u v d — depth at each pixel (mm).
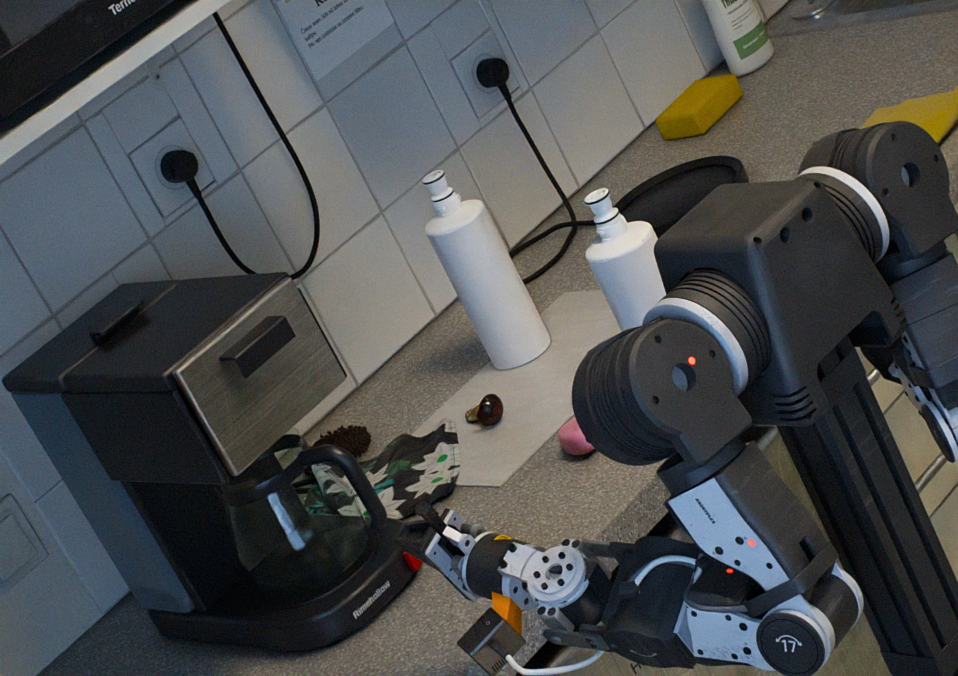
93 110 2607
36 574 2554
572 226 2995
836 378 1935
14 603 2535
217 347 2185
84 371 2264
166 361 2183
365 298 2866
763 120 3041
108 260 2616
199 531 2394
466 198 2981
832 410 1935
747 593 1857
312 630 2290
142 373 2185
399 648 2238
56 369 2307
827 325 1886
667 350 1807
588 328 2698
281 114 2784
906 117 2815
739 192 1925
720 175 2893
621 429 1817
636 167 3099
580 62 3123
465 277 2645
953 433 2020
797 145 2912
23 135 2093
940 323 1993
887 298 1931
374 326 2875
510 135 3034
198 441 2184
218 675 2357
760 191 1907
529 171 3056
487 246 2637
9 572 2508
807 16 3312
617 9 3172
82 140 2596
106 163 2619
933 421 2024
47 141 2566
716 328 1832
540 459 2461
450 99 2965
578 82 3119
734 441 1834
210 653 2408
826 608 1835
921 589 2012
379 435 2704
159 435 2224
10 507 2523
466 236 2624
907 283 1988
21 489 2543
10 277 2532
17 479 2540
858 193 1935
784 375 1865
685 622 1890
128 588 2626
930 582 2018
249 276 2293
